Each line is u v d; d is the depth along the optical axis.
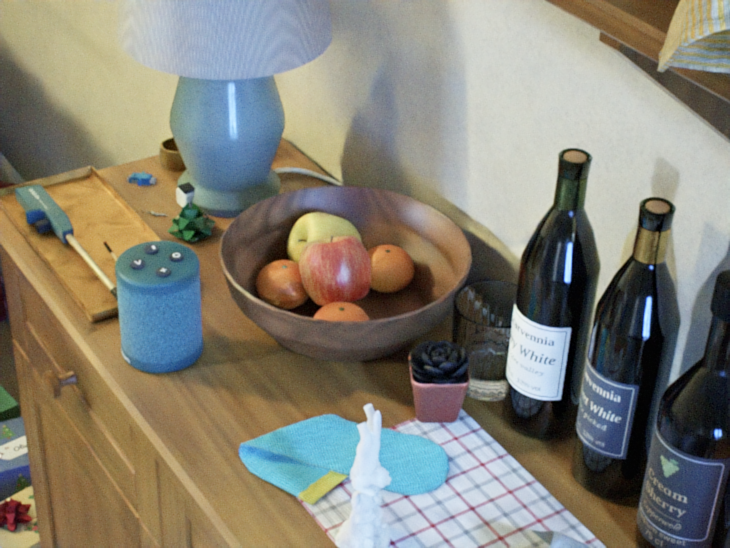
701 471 1.132
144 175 1.723
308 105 1.802
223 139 1.597
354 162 1.739
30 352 1.720
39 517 1.944
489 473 1.295
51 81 2.690
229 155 1.610
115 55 2.352
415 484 1.273
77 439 1.644
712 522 1.166
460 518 1.243
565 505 1.268
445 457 1.297
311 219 1.507
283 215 1.555
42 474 1.853
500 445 1.335
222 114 1.588
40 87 2.761
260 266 1.527
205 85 1.581
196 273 1.372
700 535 1.172
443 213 1.592
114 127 2.457
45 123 2.800
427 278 1.528
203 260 1.585
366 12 1.612
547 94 1.363
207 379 1.403
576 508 1.265
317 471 1.284
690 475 1.138
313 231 1.496
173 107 1.631
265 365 1.426
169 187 1.720
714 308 1.081
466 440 1.333
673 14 0.914
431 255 1.536
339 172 1.781
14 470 2.335
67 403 1.637
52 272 1.550
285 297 1.467
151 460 1.414
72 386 1.602
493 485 1.281
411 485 1.272
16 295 1.699
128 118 2.384
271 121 1.620
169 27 1.476
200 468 1.292
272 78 1.624
